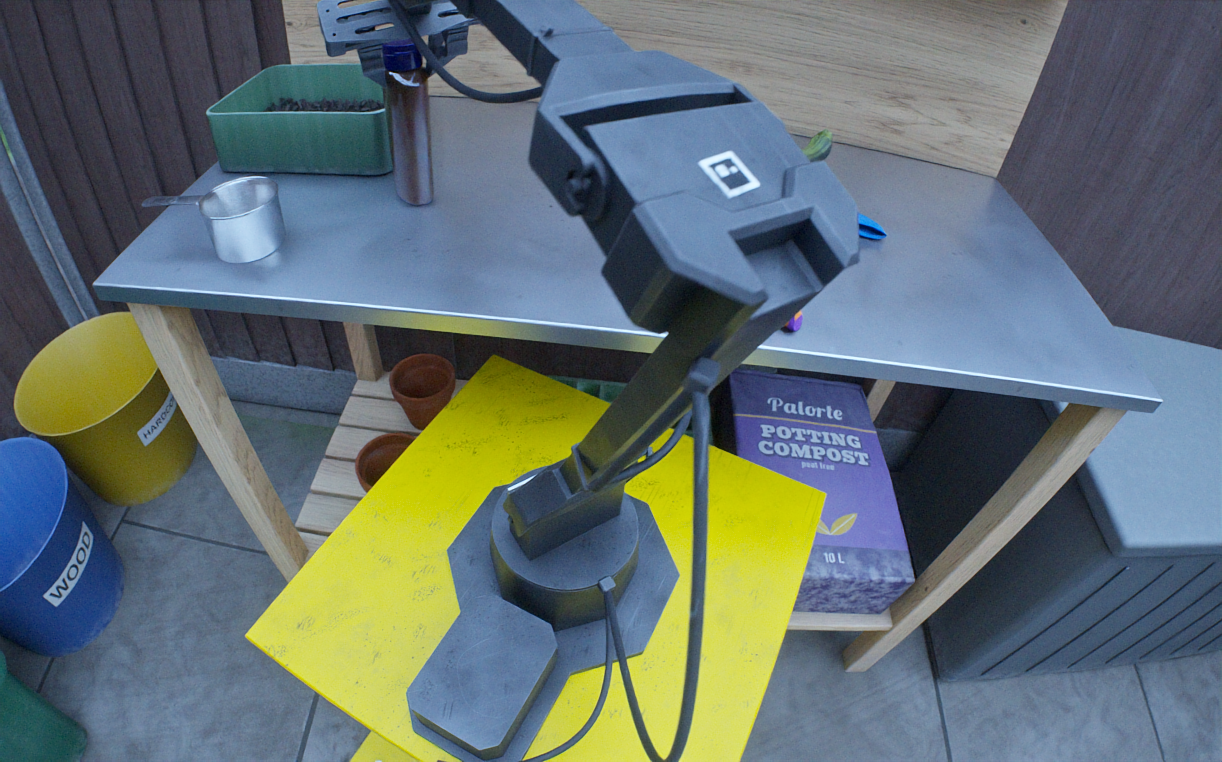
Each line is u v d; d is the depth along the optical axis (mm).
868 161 841
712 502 638
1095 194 914
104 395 1285
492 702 425
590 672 501
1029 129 855
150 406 1108
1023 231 754
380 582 539
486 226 611
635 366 1293
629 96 229
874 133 857
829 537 929
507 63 825
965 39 736
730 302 206
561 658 499
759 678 506
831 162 817
